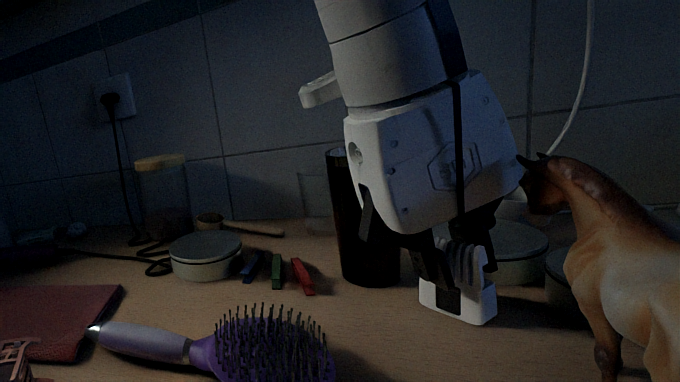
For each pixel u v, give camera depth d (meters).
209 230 0.553
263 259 0.486
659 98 0.396
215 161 0.654
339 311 0.354
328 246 0.489
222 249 0.475
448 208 0.264
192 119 0.650
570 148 0.440
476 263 0.285
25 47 0.784
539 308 0.302
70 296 0.491
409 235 0.291
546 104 0.438
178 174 0.697
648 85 0.397
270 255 0.500
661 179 0.413
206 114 0.636
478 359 0.267
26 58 0.781
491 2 0.433
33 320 0.451
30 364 0.380
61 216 0.878
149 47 0.647
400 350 0.291
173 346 0.321
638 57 0.394
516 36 0.432
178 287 0.470
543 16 0.418
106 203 0.801
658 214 0.394
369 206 0.291
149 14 0.628
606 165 0.430
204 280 0.468
